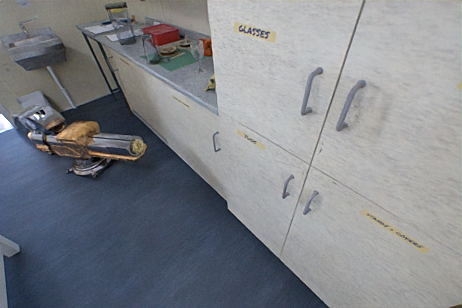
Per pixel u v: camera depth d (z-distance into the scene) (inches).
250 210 46.50
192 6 58.15
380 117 17.00
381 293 27.57
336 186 24.19
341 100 18.71
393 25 13.65
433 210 17.51
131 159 63.66
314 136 22.97
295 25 18.46
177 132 62.64
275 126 26.86
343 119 17.99
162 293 47.89
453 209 16.36
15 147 88.86
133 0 82.17
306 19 17.51
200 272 50.53
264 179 35.41
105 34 74.79
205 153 54.13
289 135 25.78
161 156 79.81
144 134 90.04
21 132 96.43
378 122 17.30
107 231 59.42
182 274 50.45
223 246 54.58
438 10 11.91
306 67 19.65
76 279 51.03
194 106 45.27
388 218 21.13
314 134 22.84
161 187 69.35
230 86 29.72
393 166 18.17
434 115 14.37
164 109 61.08
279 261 51.24
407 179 17.84
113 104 109.61
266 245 49.77
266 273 49.55
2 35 81.97
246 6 21.23
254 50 23.27
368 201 21.91
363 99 17.29
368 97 16.93
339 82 18.06
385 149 17.97
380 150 18.33
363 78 16.51
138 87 72.87
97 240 57.71
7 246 53.51
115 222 61.27
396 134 16.74
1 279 45.43
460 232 16.80
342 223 26.51
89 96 112.23
